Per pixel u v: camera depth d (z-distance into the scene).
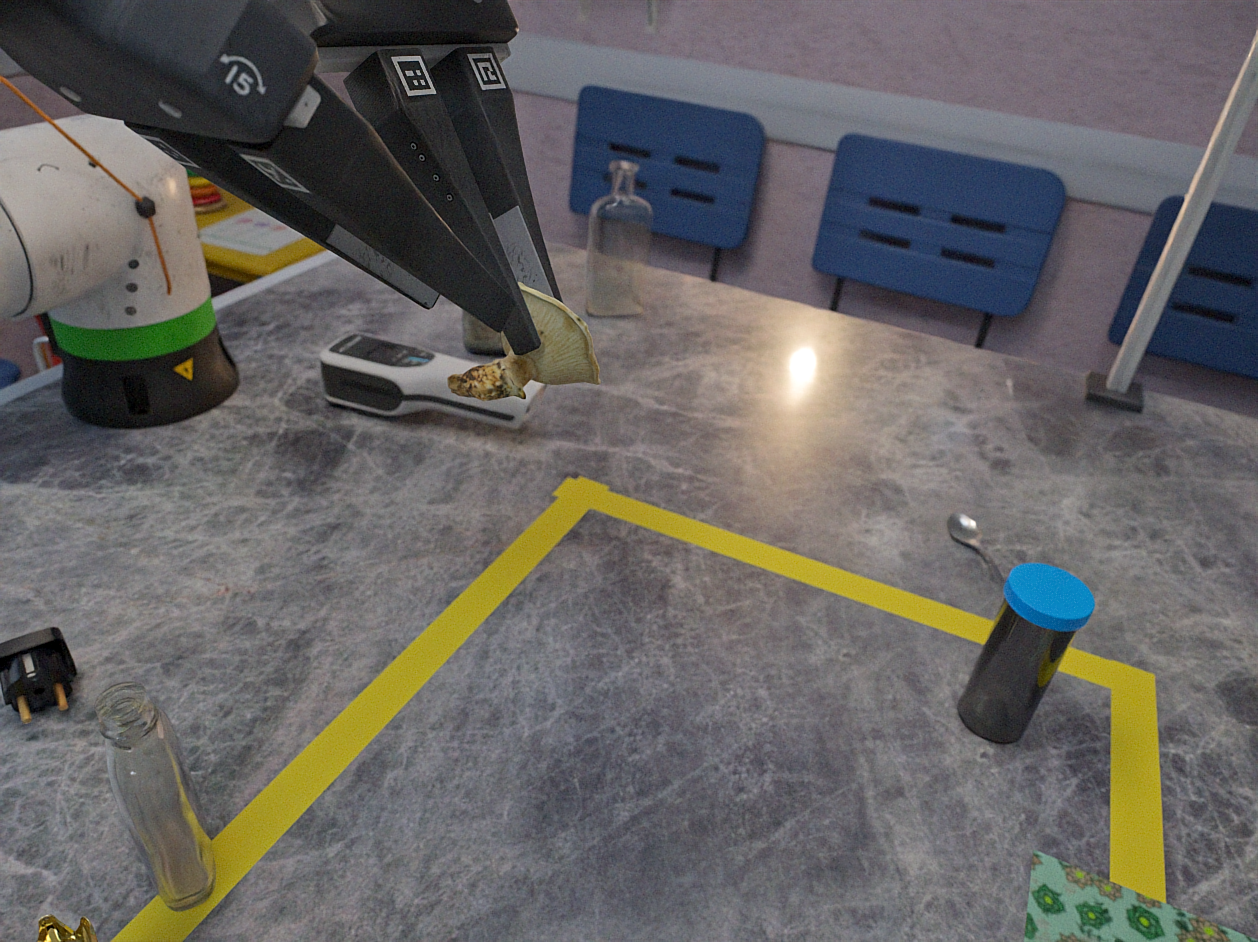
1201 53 1.401
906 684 0.598
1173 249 0.881
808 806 0.511
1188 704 0.601
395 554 0.668
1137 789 0.538
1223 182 1.463
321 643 0.587
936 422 0.905
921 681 0.601
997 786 0.533
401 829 0.479
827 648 0.621
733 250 1.938
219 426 0.795
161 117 0.231
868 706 0.579
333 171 0.243
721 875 0.471
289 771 0.503
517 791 0.505
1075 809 0.523
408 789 0.500
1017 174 1.546
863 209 1.684
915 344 1.062
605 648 0.604
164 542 0.658
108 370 0.756
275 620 0.601
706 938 0.442
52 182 0.641
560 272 1.164
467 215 0.351
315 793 0.493
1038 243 1.576
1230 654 0.647
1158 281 0.901
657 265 2.041
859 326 1.093
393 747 0.523
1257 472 0.872
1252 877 0.493
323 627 0.599
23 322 1.947
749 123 1.713
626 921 0.446
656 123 1.794
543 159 2.038
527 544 0.690
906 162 1.618
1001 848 0.497
